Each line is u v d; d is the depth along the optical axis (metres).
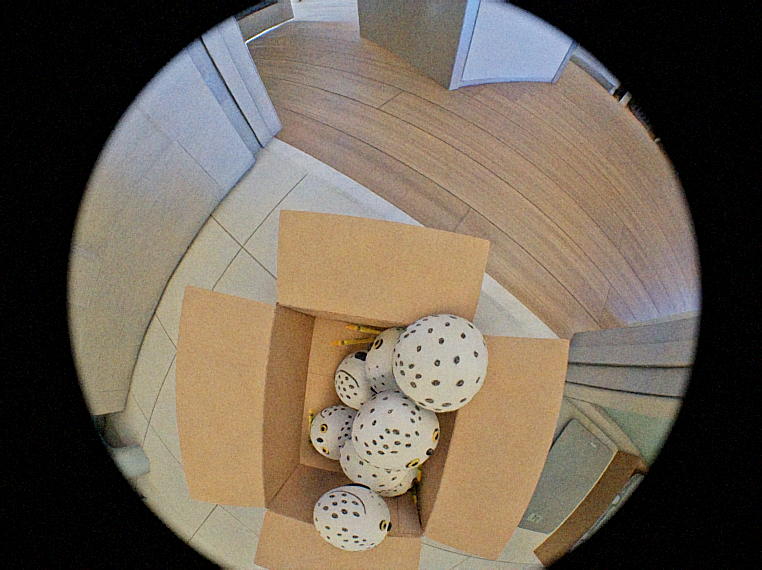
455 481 0.240
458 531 0.208
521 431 0.212
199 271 0.491
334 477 0.388
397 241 0.255
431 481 0.290
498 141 0.542
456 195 0.512
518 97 0.586
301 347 0.401
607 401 0.275
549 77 0.584
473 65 0.488
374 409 0.240
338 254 0.264
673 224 0.521
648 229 0.509
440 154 0.531
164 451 0.408
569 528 0.316
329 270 0.270
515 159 0.533
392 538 0.230
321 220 0.254
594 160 0.547
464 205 0.508
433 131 0.545
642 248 0.495
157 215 0.349
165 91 0.180
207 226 0.510
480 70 0.515
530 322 0.461
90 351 0.253
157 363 0.453
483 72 0.526
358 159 0.529
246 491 0.231
